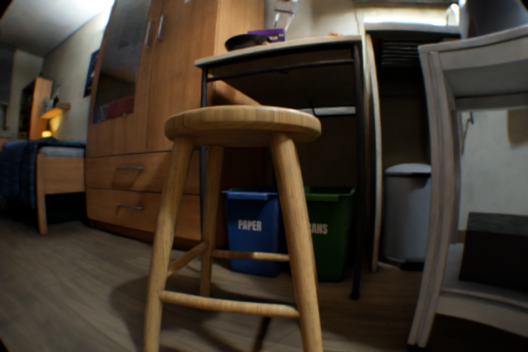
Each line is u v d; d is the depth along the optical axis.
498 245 0.322
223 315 0.591
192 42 1.064
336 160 1.445
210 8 1.031
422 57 0.373
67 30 2.617
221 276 0.850
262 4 1.534
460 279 0.370
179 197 0.402
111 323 0.475
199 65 0.818
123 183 1.232
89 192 1.373
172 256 1.037
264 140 0.494
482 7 0.347
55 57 2.951
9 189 1.245
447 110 0.351
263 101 1.316
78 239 1.126
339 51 0.705
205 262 0.625
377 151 0.833
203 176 0.831
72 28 2.607
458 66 0.326
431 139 0.377
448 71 0.347
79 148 1.428
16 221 1.302
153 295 0.372
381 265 0.895
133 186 1.201
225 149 1.127
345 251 0.778
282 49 0.713
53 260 0.774
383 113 1.339
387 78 1.275
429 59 0.369
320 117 1.417
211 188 0.582
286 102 1.334
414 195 0.829
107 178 1.289
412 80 1.236
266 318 0.581
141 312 0.558
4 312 0.418
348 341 0.459
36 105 2.646
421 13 1.190
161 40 1.130
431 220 0.378
